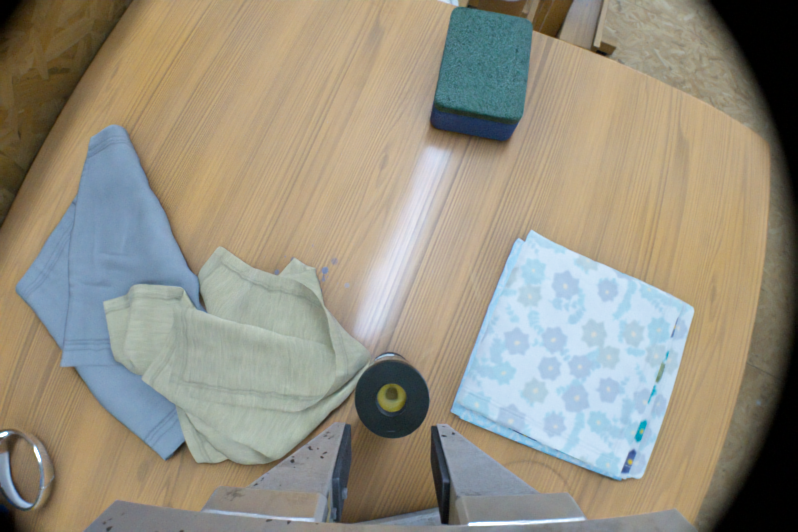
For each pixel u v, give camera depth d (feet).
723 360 0.818
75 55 1.046
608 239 0.892
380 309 0.897
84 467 0.871
